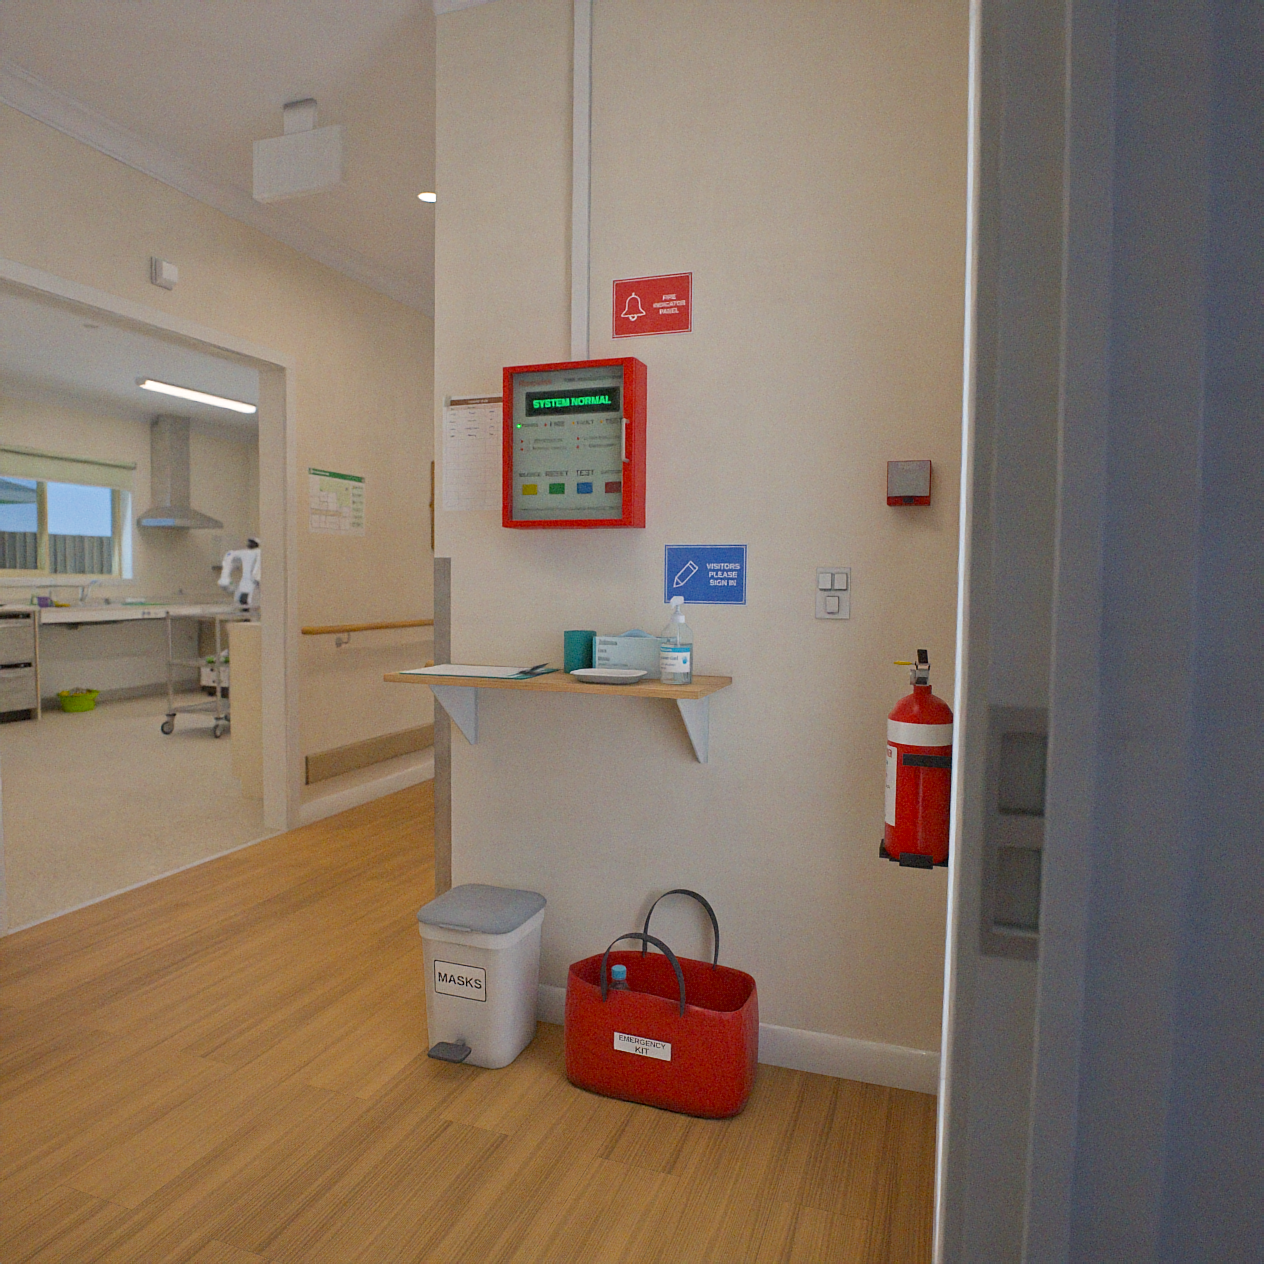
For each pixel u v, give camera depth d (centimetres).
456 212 228.7
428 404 499.6
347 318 430.3
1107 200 63.6
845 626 200.9
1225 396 64.5
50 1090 193.5
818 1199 163.1
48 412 753.9
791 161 199.7
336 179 281.6
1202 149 62.4
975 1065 70.8
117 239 309.3
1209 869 66.3
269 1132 181.0
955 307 189.7
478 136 225.6
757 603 207.4
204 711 629.8
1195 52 62.2
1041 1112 68.1
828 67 195.9
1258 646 64.5
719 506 209.3
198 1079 199.7
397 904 311.5
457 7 225.2
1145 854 65.9
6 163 270.8
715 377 208.1
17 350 606.0
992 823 69.4
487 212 225.8
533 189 221.2
